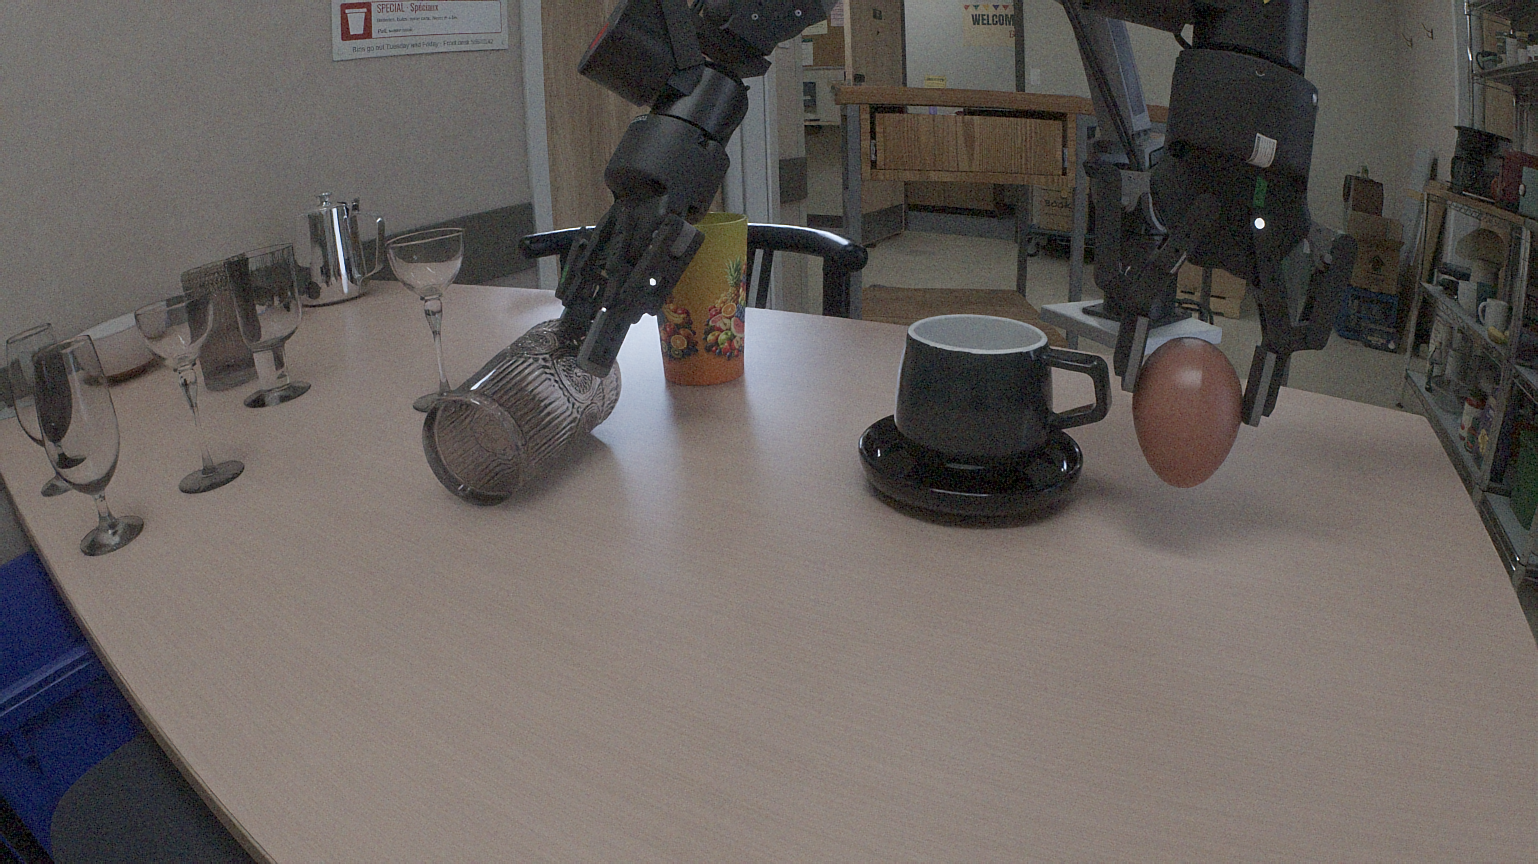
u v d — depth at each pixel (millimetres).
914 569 394
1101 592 365
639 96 519
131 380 802
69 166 781
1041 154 1498
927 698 306
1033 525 427
